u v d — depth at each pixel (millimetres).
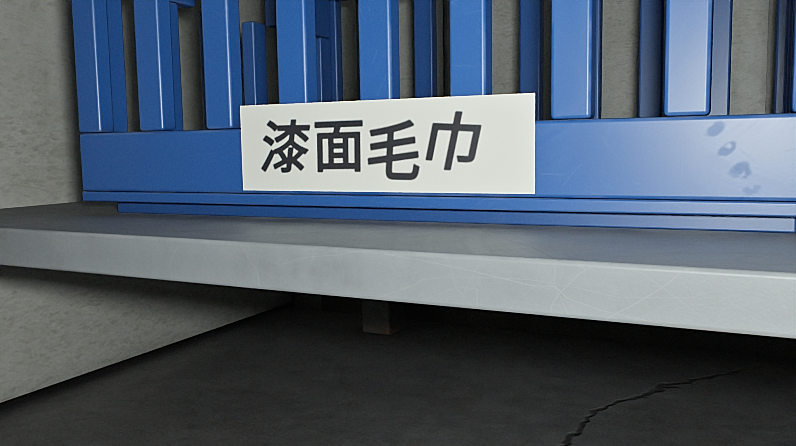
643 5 586
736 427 633
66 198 759
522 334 949
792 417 653
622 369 798
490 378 775
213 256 326
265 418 672
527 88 630
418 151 365
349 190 383
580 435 621
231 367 828
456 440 615
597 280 249
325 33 694
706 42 308
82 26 447
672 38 313
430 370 805
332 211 405
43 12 729
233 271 321
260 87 605
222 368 825
